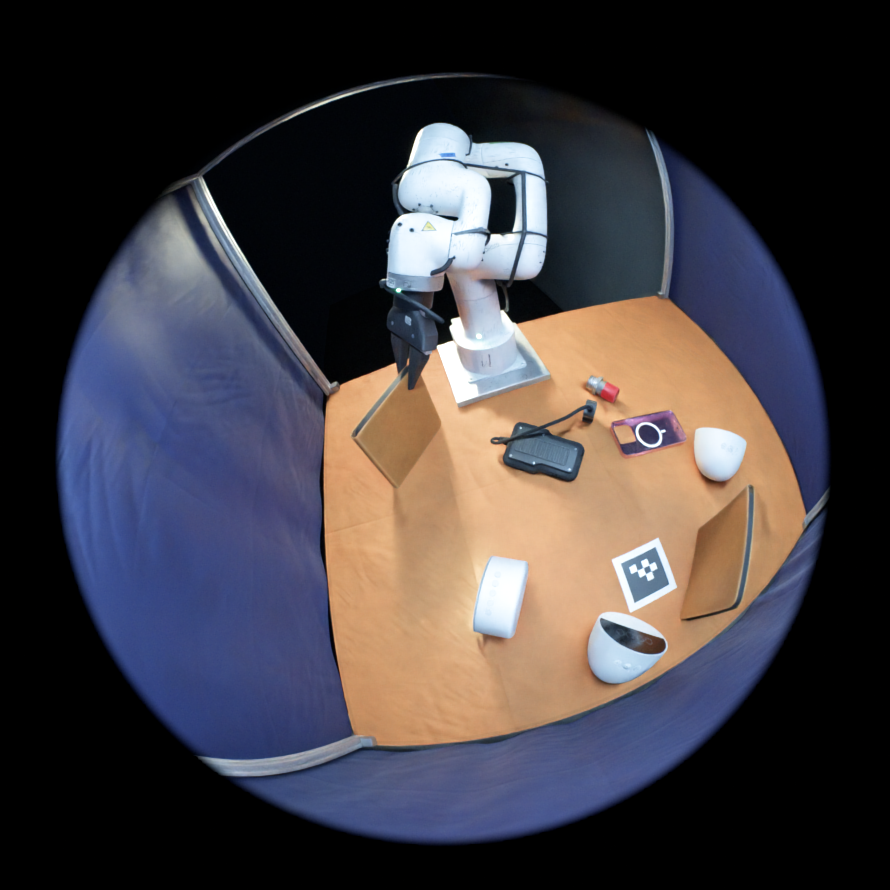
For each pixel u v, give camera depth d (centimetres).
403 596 45.7
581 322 67.6
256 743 16.7
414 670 39.0
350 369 230.3
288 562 41.8
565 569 41.7
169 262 22.9
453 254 32.2
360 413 69.1
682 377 52.3
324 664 38.9
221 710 16.2
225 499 33.9
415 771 21.9
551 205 139.8
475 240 31.4
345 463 62.6
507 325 58.7
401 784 17.7
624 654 25.3
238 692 20.6
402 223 30.0
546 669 34.8
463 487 53.1
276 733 21.0
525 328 70.7
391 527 52.6
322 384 73.3
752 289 29.2
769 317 27.4
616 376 56.8
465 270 34.8
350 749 28.4
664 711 16.8
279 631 33.8
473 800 12.8
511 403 59.8
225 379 38.7
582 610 37.9
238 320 43.6
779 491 32.0
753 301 31.2
